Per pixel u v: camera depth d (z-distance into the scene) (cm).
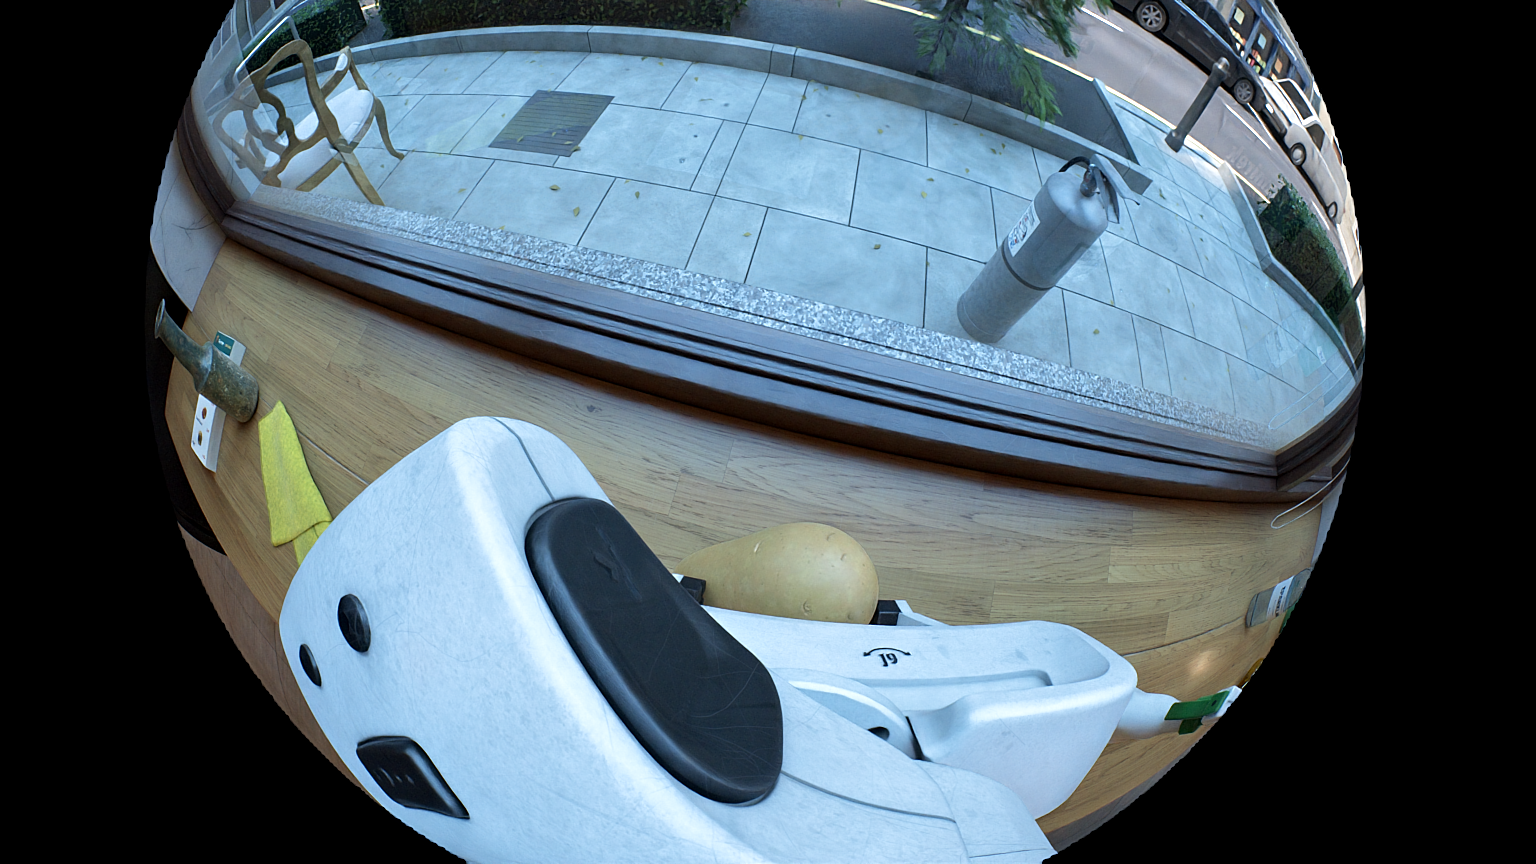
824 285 149.6
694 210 161.8
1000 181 183.6
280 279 45.1
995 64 226.0
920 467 40.2
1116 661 7.3
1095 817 45.4
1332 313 171.7
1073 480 38.0
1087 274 162.0
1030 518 37.8
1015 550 36.3
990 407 35.0
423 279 39.8
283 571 27.1
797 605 15.0
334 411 37.7
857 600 14.9
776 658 10.4
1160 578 33.5
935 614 33.6
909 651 10.9
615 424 40.6
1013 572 35.3
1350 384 12.7
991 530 37.3
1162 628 30.3
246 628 57.3
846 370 35.3
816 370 36.6
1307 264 166.2
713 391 37.4
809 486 39.0
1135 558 35.1
